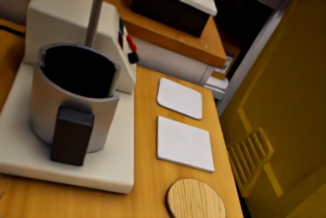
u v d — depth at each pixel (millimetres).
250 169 1481
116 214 422
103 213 414
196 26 675
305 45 1257
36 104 370
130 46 541
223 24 2116
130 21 607
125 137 470
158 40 642
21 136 391
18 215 364
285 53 1357
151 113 589
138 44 651
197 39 689
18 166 369
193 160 548
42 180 405
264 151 1423
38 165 377
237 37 2273
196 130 606
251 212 1525
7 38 543
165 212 460
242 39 2195
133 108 524
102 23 465
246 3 2226
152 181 486
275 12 1669
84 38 453
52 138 390
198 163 549
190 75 724
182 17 656
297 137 1270
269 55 1436
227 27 2114
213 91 2026
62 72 416
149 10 638
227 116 1705
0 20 564
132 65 529
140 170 489
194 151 564
